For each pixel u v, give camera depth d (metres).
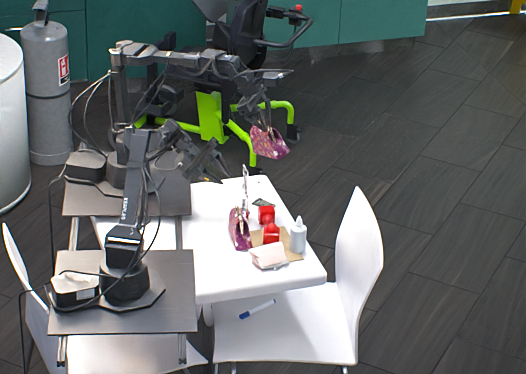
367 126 5.858
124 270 3.194
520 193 5.369
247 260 3.453
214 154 3.569
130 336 3.636
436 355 4.351
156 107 5.548
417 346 4.391
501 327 4.512
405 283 4.731
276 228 3.507
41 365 4.207
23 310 4.474
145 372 3.482
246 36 5.051
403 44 6.648
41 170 5.360
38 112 5.272
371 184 5.380
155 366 3.507
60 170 5.367
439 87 6.268
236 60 3.429
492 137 5.816
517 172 5.532
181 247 3.459
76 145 5.570
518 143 5.775
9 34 5.658
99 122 5.773
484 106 6.101
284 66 6.407
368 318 4.524
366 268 3.579
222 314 3.755
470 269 4.835
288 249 3.504
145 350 3.578
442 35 6.856
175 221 3.576
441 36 6.843
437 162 5.580
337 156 5.587
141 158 3.215
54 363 3.402
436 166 5.547
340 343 3.678
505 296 4.685
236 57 3.438
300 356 3.587
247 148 5.616
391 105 6.065
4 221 4.989
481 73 6.439
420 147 5.697
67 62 5.245
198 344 3.722
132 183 3.209
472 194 5.344
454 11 7.061
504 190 5.386
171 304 3.211
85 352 3.577
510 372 4.286
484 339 4.445
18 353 4.259
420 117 5.965
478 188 5.391
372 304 4.602
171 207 3.631
